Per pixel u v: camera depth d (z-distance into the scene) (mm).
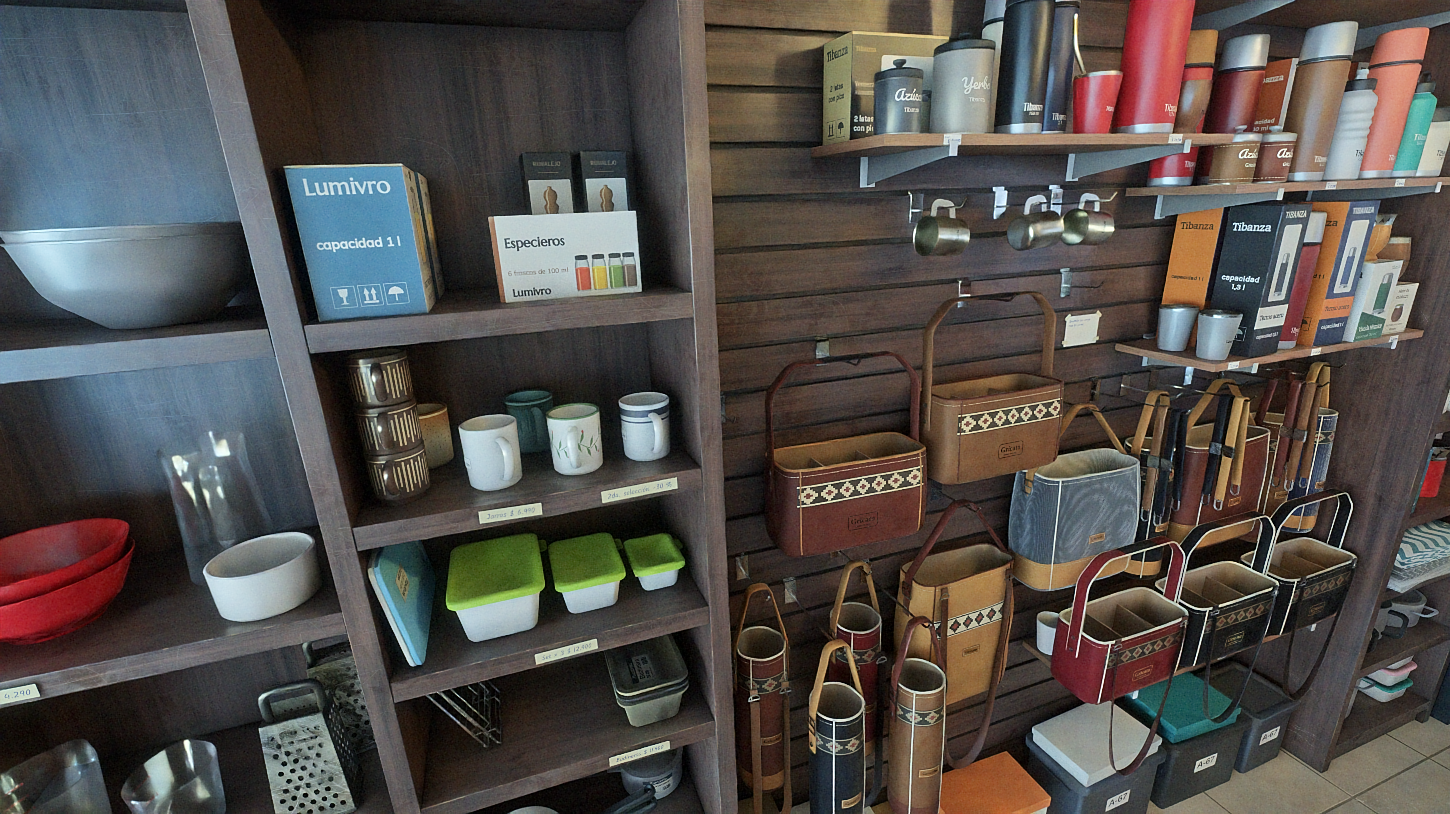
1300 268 1451
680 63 814
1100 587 1901
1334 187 1380
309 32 929
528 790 1040
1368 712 2149
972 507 1503
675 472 972
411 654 923
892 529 1309
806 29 1159
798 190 1237
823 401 1388
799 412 1375
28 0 804
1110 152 1348
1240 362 1434
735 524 1398
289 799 947
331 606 874
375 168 754
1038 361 1565
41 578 775
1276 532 1739
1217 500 1632
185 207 936
